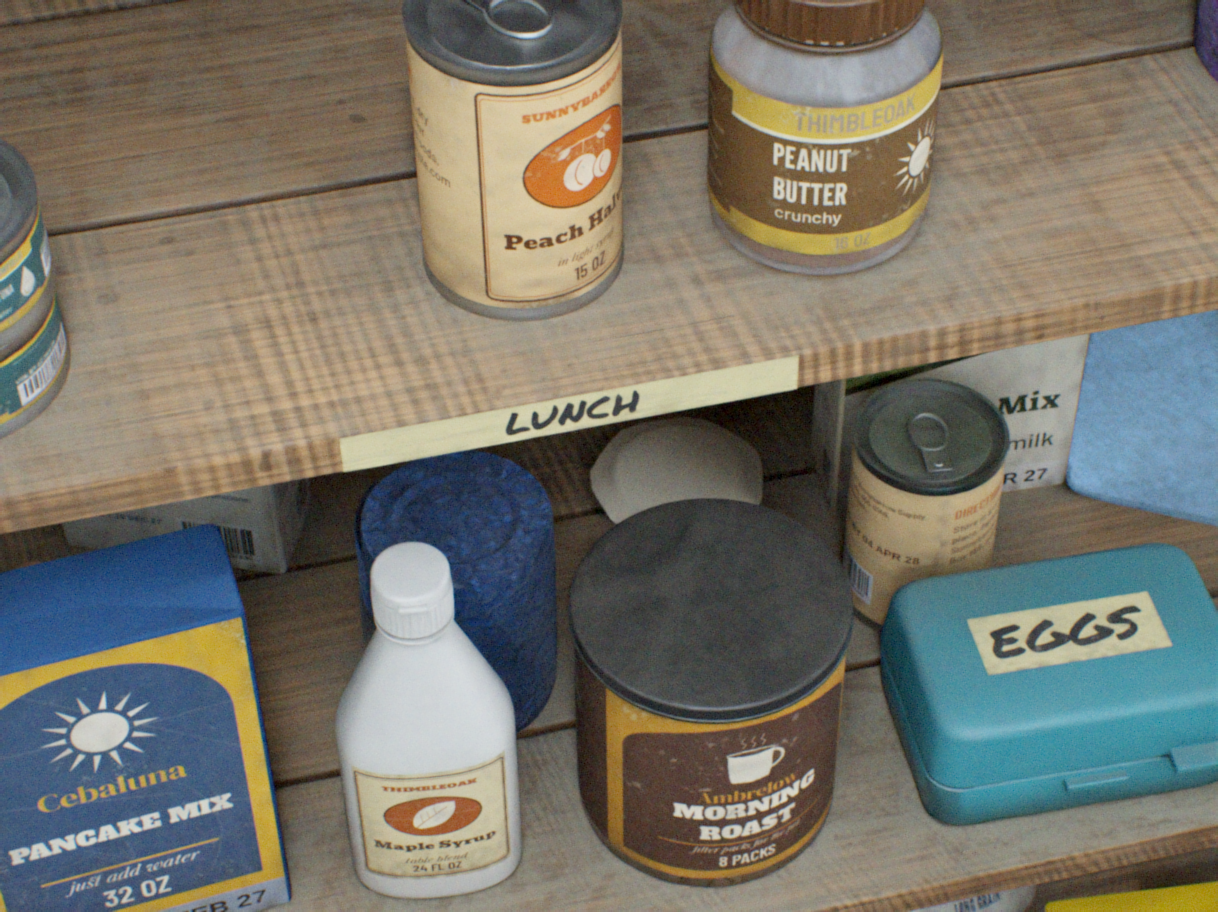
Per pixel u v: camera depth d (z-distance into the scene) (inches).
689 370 36.44
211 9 42.49
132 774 43.29
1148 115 40.39
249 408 35.94
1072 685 47.06
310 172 39.55
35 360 35.33
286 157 39.81
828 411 52.71
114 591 41.73
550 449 55.37
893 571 50.28
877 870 47.67
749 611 45.08
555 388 36.19
